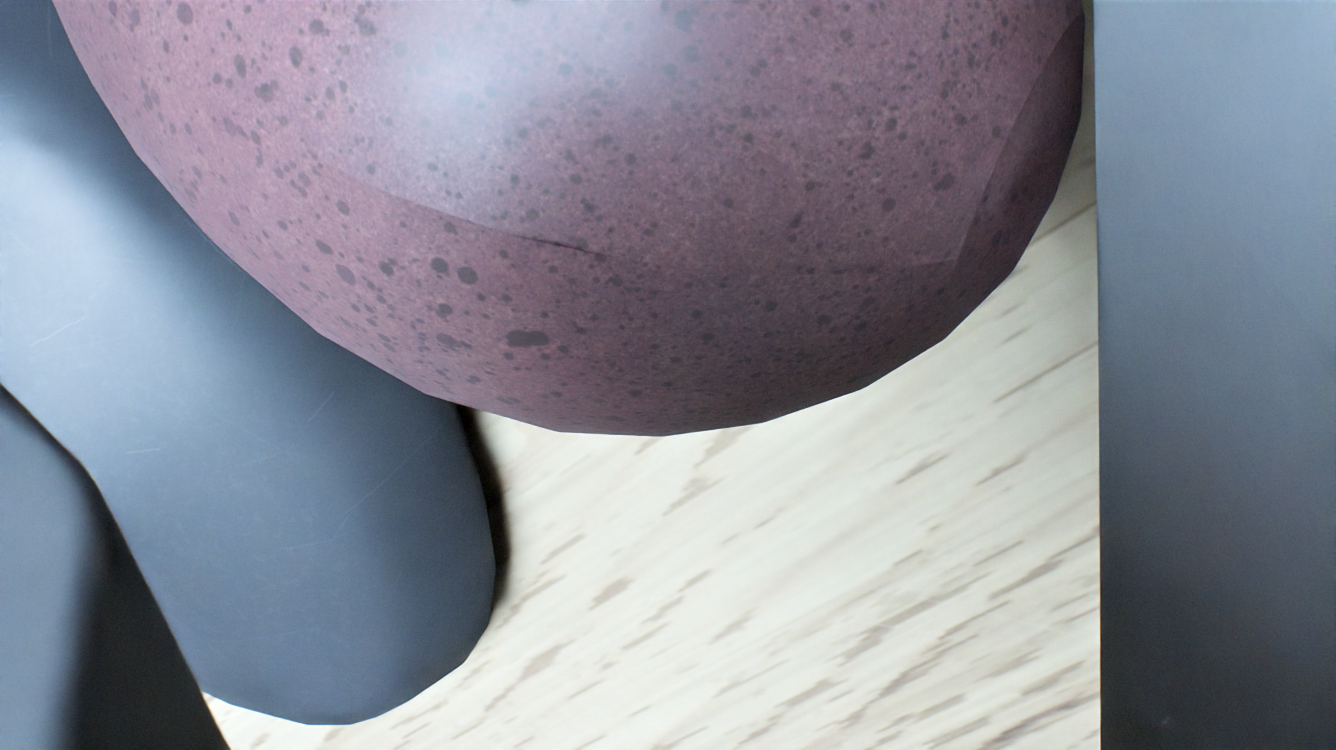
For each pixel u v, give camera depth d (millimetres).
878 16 101
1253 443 65
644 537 200
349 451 178
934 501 183
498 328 108
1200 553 74
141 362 169
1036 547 182
